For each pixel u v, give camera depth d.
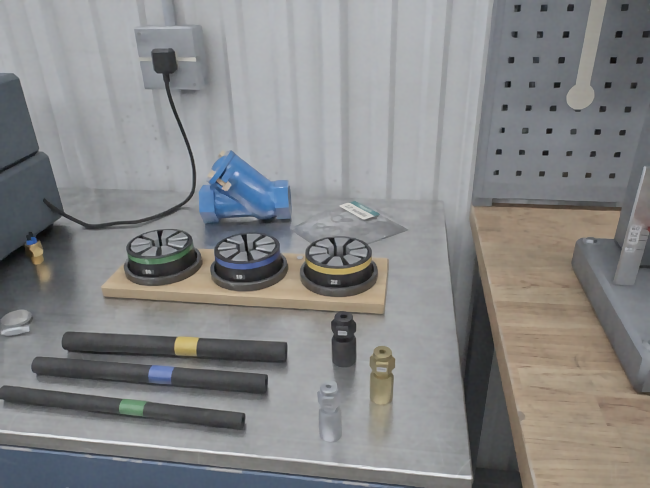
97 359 0.622
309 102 0.992
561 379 0.578
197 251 0.788
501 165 0.936
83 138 1.084
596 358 0.607
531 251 0.830
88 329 0.674
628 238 0.620
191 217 0.965
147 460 0.523
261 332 0.662
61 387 0.582
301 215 0.964
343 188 1.046
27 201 0.858
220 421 0.521
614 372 0.586
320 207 0.994
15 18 0.992
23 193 0.849
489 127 0.908
